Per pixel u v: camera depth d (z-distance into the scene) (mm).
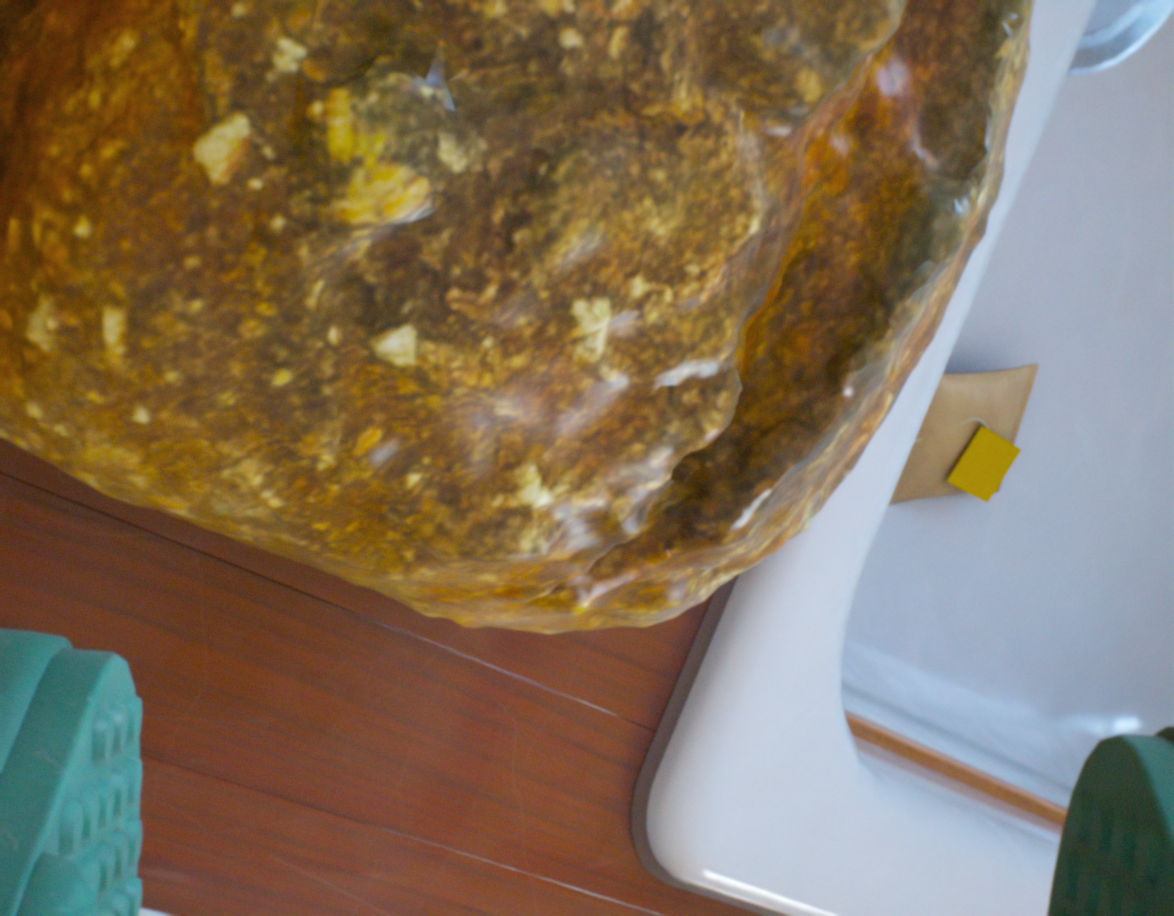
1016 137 410
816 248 286
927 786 466
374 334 258
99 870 124
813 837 421
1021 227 731
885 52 283
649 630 394
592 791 395
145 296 255
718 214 261
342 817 360
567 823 393
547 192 253
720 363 271
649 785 401
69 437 268
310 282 253
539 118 253
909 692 718
